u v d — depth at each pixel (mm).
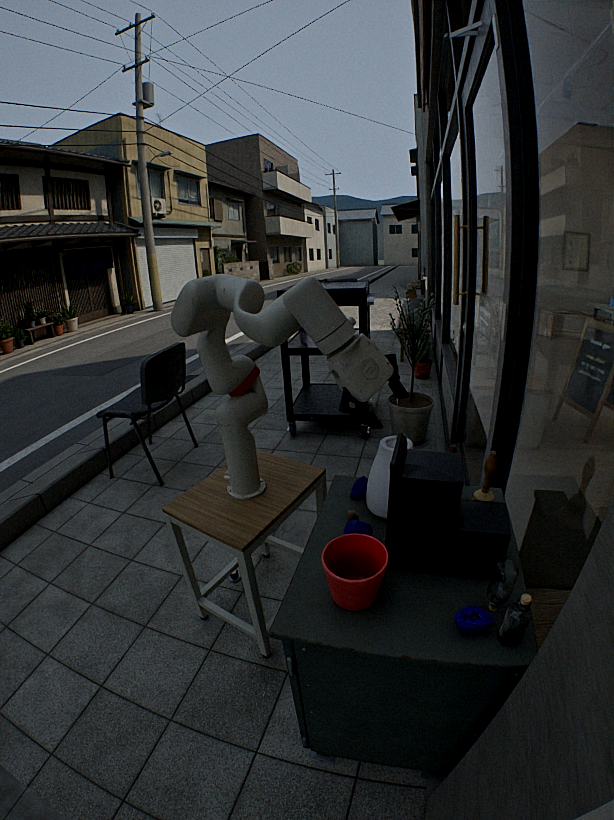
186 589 1455
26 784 625
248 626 1145
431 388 3516
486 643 473
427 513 575
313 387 3145
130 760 771
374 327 6460
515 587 563
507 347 917
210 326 966
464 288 1817
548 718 265
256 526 1013
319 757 810
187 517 1057
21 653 1064
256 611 1034
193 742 851
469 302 1750
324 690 595
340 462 2379
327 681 577
